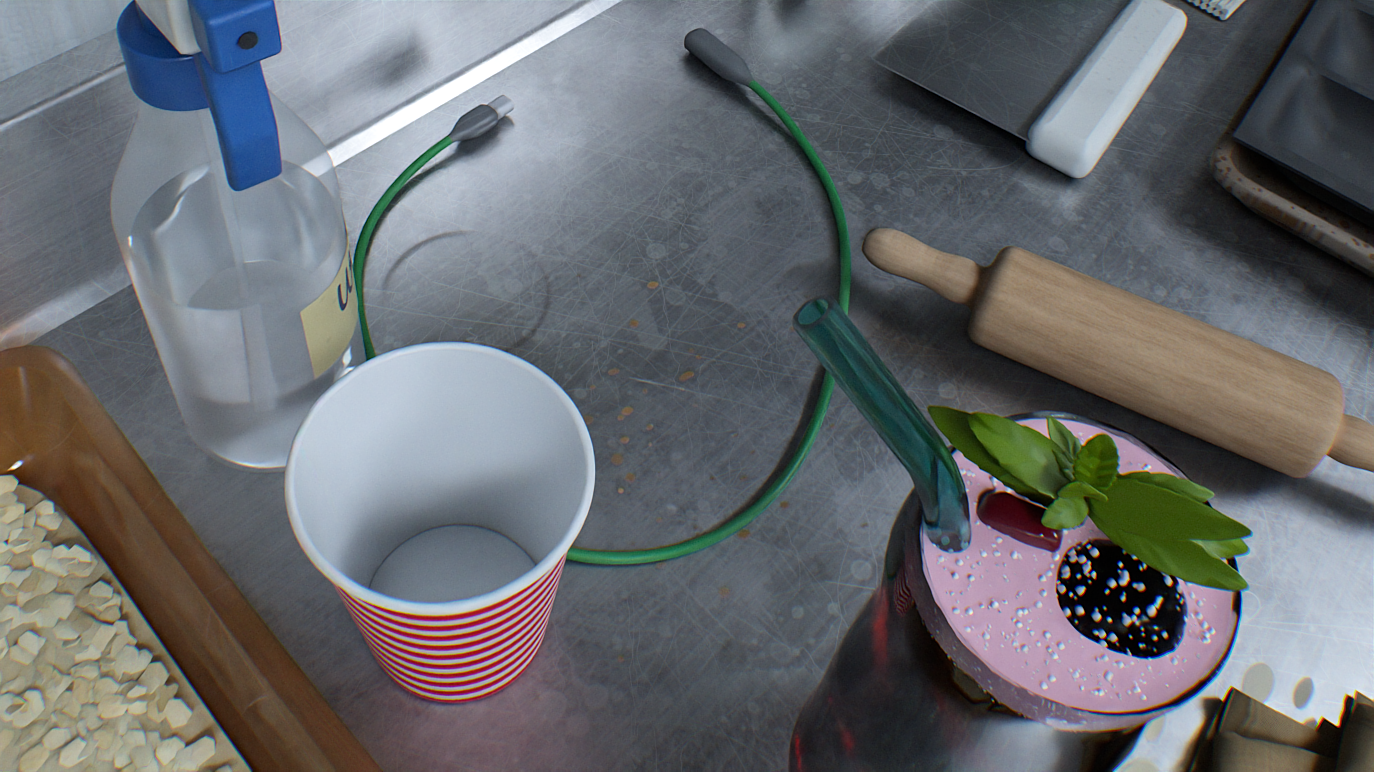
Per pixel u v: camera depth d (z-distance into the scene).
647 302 0.454
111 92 0.399
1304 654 0.345
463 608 0.259
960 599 0.216
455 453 0.345
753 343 0.441
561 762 0.313
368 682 0.328
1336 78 0.543
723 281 0.465
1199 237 0.496
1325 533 0.380
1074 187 0.518
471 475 0.351
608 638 0.345
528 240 0.476
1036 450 0.227
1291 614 0.356
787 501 0.387
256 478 0.380
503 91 0.548
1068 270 0.427
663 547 0.367
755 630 0.349
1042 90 0.555
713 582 0.362
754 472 0.396
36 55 0.416
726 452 0.402
